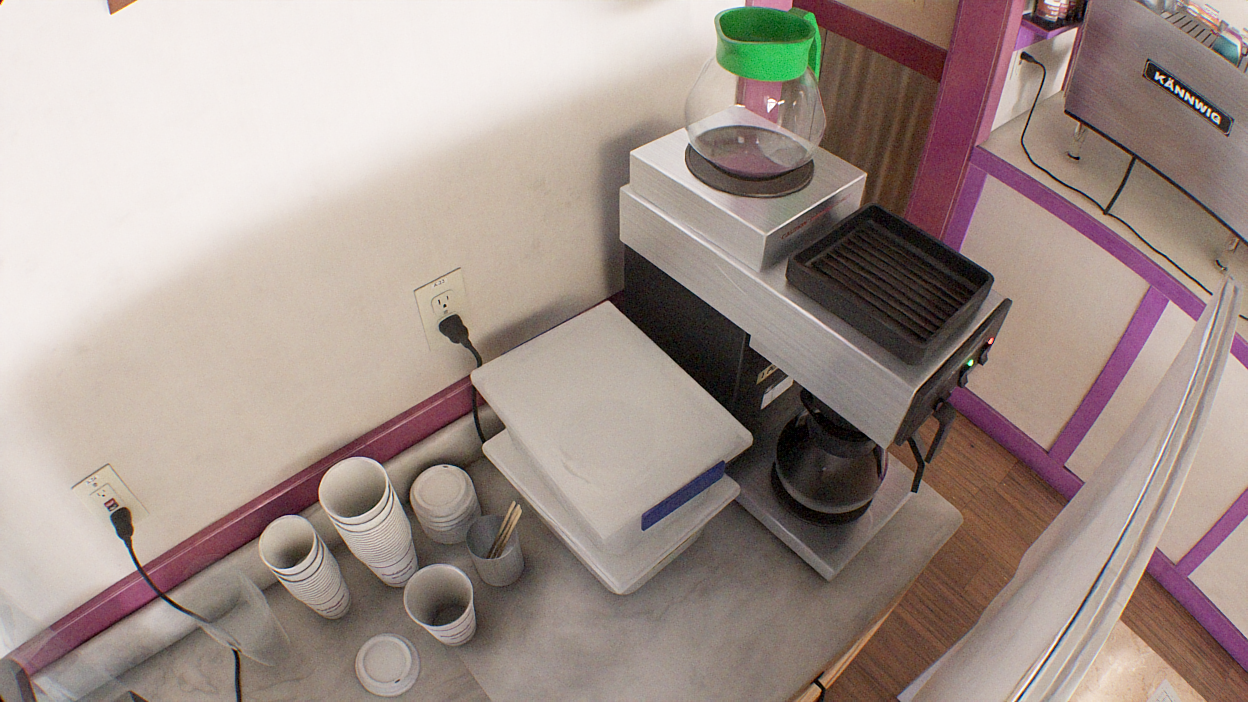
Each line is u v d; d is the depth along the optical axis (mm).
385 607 957
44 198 492
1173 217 1657
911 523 1050
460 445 1078
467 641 926
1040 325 1925
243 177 650
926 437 2268
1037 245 1815
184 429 763
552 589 986
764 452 1091
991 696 411
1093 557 471
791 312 764
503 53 771
